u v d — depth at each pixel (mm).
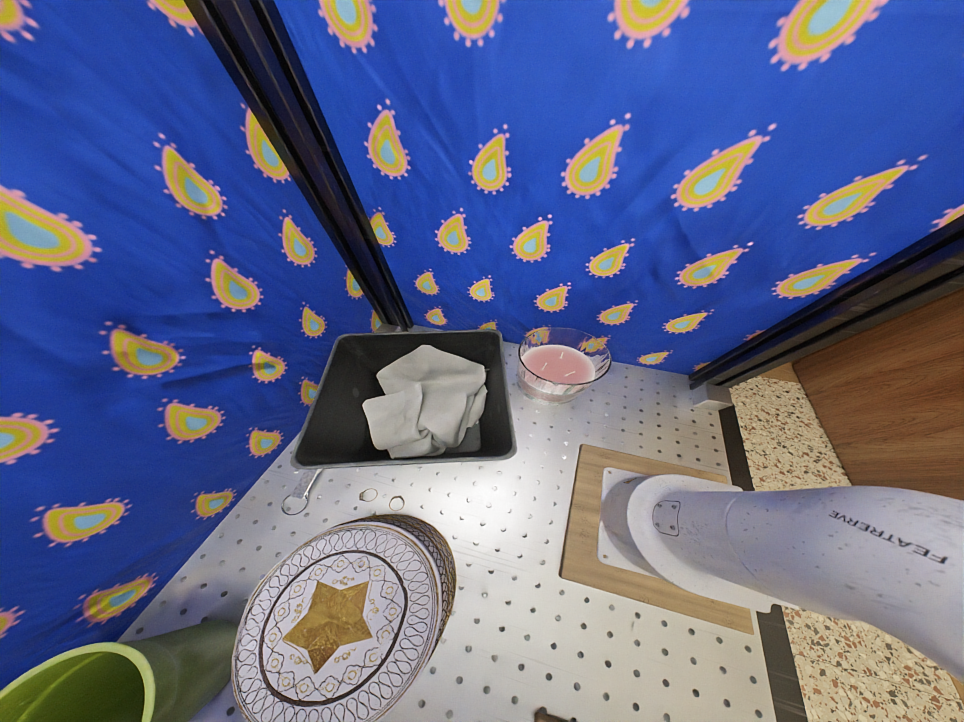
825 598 130
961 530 101
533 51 180
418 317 518
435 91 210
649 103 189
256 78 209
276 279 292
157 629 267
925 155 180
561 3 160
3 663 196
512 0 164
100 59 155
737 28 154
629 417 423
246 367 292
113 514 227
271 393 332
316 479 358
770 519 156
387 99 222
